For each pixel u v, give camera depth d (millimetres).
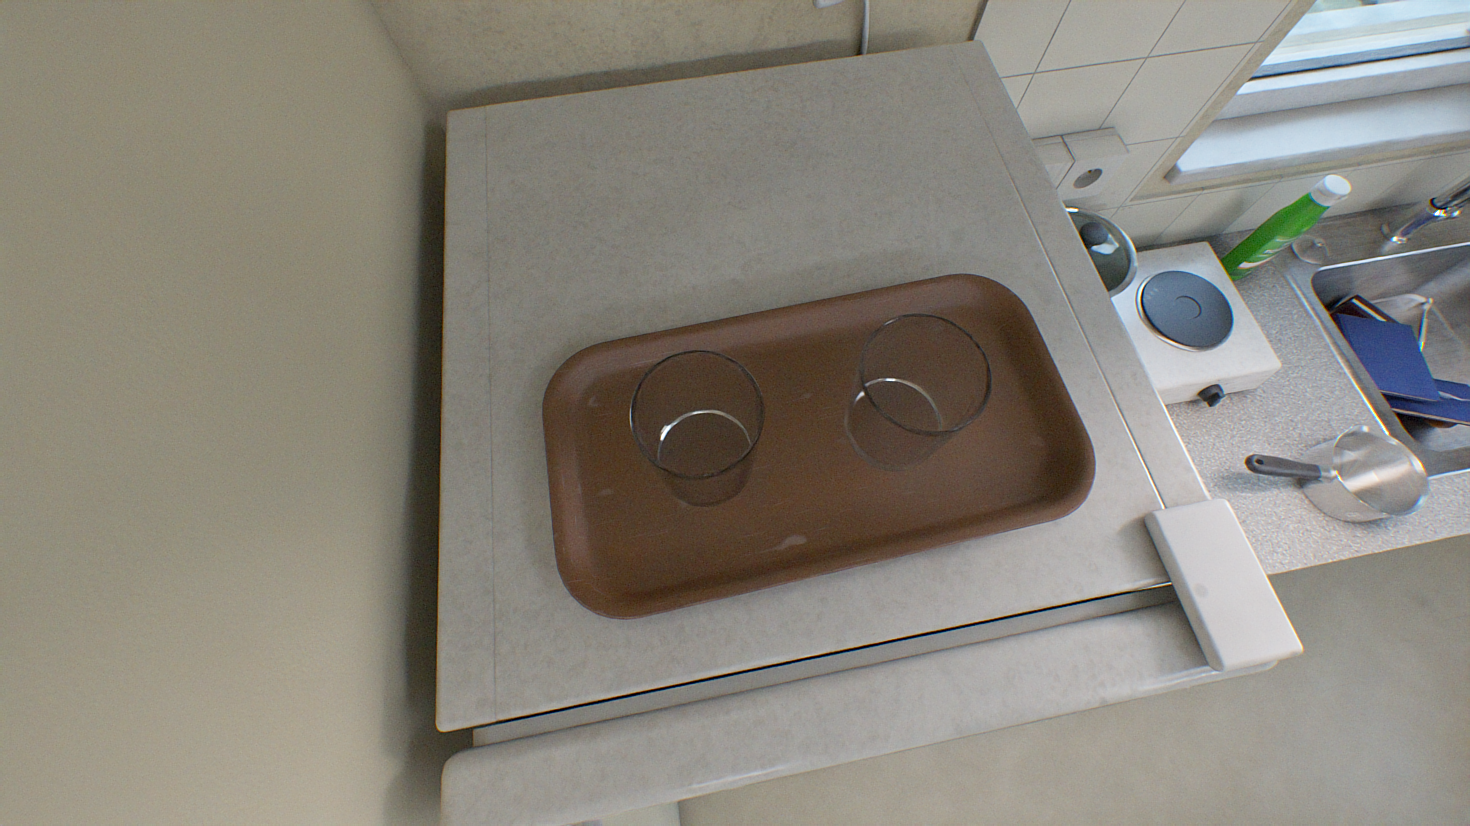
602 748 368
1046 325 481
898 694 379
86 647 214
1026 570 406
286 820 290
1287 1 711
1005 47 696
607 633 390
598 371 456
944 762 1614
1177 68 774
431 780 422
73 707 207
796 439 439
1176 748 1626
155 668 238
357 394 411
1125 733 1640
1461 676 1695
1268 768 1607
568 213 527
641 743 369
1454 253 1196
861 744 369
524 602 398
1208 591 388
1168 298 1025
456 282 498
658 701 389
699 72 661
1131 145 894
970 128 566
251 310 323
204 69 319
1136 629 394
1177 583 394
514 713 373
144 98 277
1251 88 965
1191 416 1030
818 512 418
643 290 495
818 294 493
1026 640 394
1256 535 950
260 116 358
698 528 414
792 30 636
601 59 626
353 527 381
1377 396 1042
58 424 217
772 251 510
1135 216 1070
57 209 229
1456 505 968
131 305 253
